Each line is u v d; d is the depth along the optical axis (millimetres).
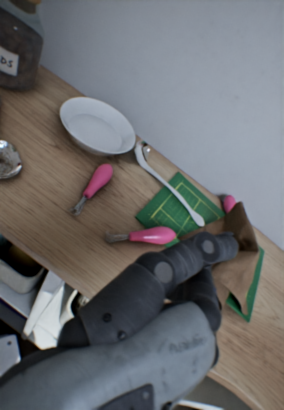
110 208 340
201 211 434
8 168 296
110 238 311
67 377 91
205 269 180
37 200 292
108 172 345
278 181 440
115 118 449
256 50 330
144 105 460
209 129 437
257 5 308
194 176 510
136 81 437
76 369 94
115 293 122
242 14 316
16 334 829
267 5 306
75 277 261
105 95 480
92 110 437
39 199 294
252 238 335
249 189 476
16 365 99
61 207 303
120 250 308
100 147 398
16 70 354
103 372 95
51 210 293
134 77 434
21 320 800
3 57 336
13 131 335
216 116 418
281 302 405
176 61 388
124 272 137
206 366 125
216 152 458
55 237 276
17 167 298
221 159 463
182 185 453
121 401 94
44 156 336
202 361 122
